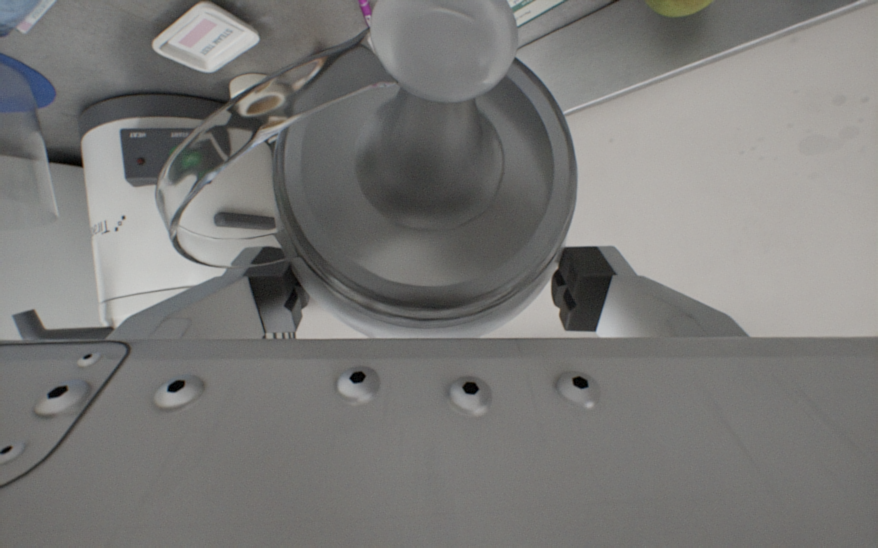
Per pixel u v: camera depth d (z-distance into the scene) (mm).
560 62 481
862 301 366
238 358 60
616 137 467
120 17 364
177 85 474
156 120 477
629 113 459
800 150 384
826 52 373
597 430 51
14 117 486
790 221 390
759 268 403
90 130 484
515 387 56
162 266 465
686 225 434
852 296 369
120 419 51
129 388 56
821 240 379
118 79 447
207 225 487
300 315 109
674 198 439
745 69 404
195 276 474
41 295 546
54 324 553
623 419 52
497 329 553
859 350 63
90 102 480
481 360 60
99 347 63
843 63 367
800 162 385
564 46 478
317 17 402
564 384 55
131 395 55
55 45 384
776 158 394
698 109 425
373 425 51
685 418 52
